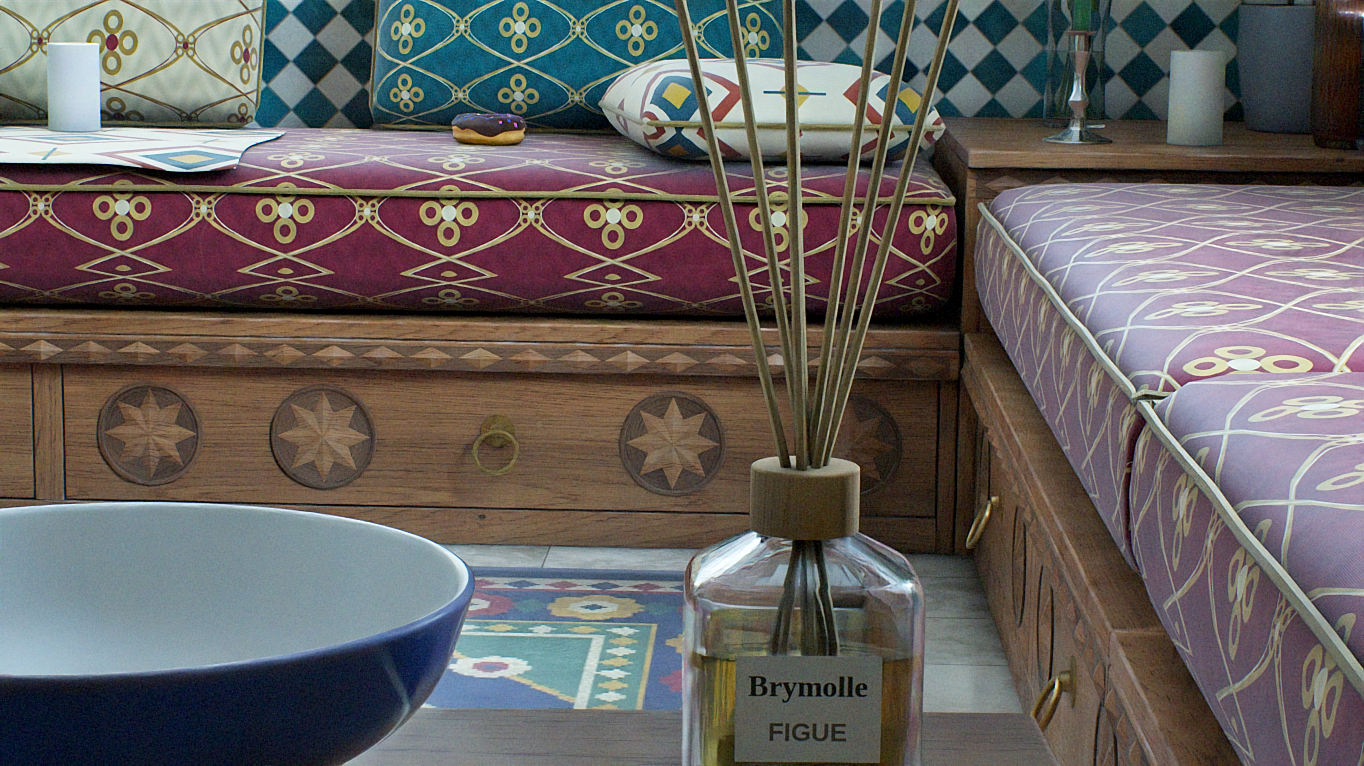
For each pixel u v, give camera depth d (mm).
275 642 778
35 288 3284
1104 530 2109
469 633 2856
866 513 3288
